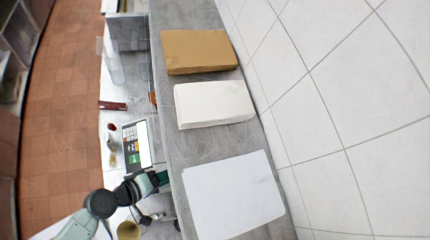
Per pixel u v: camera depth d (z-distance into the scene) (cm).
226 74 53.3
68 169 138.9
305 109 34.5
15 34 139.2
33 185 121.2
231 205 37.2
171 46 47.6
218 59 50.6
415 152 17.2
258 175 41.9
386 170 20.8
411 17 15.5
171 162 38.5
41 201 118.9
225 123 46.0
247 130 47.5
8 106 127.3
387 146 20.7
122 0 98.7
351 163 26.1
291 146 39.5
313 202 34.4
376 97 21.6
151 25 55.2
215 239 33.3
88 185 140.0
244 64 53.9
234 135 45.8
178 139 41.1
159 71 46.9
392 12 17.5
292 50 35.4
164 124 41.6
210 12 63.7
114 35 91.7
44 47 174.9
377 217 21.8
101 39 204.7
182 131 42.2
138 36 98.4
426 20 14.1
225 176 39.5
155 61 48.0
